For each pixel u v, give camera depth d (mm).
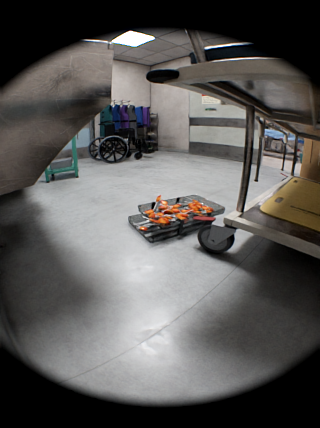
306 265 645
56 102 353
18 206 1294
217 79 278
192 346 385
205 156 3766
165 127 4317
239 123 2985
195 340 403
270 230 573
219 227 690
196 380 280
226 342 386
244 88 401
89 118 440
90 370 295
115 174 2149
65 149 3504
